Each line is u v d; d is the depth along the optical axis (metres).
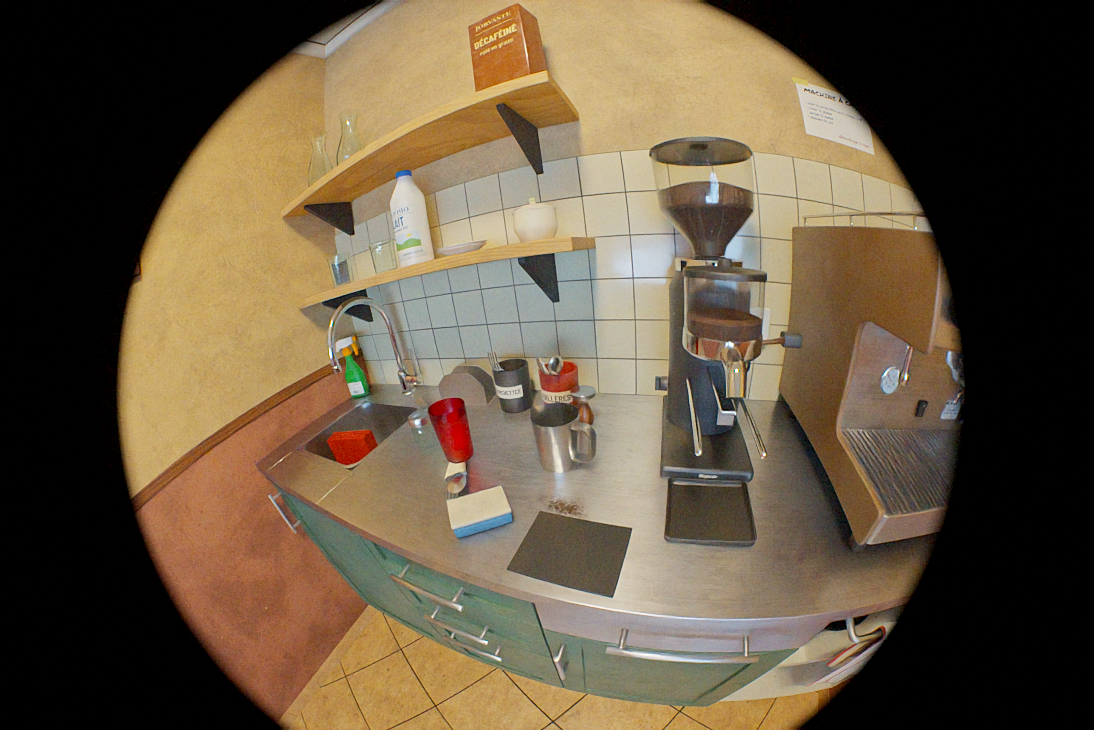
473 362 0.937
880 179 0.308
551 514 0.474
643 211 0.597
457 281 0.831
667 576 0.344
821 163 0.376
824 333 0.395
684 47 0.360
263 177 0.574
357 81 0.593
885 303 0.217
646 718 0.624
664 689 0.525
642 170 0.553
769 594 0.274
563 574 0.371
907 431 0.304
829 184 0.391
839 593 0.226
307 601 0.783
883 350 0.292
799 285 0.480
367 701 0.687
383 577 0.655
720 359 0.368
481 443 0.692
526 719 0.681
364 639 0.955
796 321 0.513
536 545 0.422
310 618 0.773
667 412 0.627
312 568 0.839
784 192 0.453
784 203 0.465
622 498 0.490
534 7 0.383
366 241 0.869
